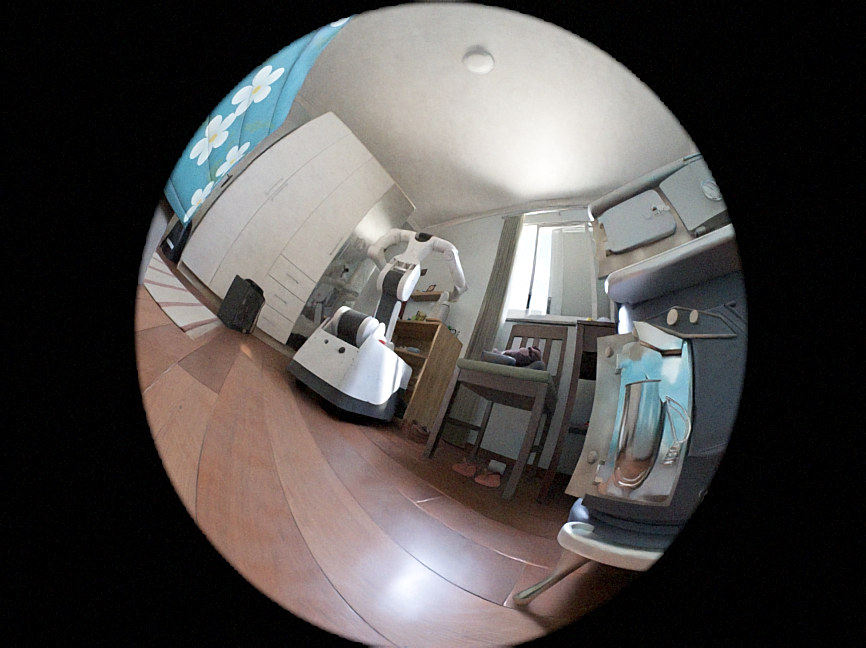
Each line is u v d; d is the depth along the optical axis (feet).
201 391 0.555
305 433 1.336
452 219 9.102
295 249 4.483
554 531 0.911
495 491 1.854
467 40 1.509
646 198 0.468
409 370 4.033
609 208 0.728
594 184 4.479
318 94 3.435
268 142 3.307
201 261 2.123
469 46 1.740
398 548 0.566
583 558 0.256
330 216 5.165
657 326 0.402
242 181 2.530
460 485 1.802
